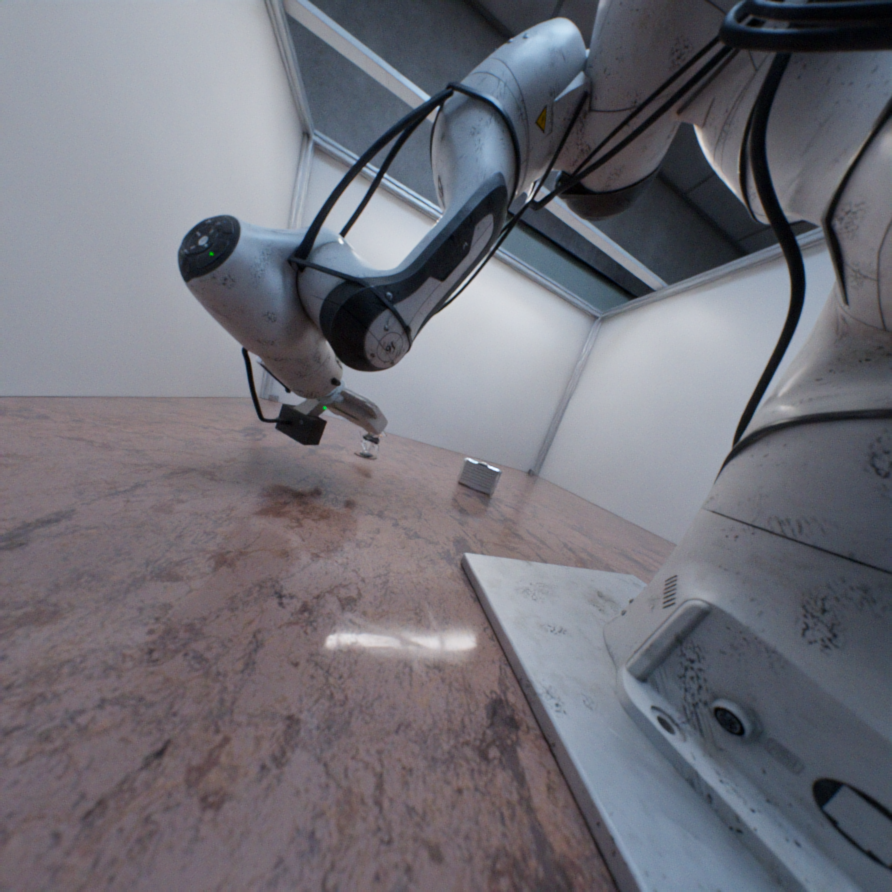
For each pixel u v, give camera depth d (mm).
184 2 392
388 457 671
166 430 373
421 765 108
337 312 213
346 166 869
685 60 204
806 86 153
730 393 733
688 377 845
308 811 88
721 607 141
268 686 118
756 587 138
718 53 173
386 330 230
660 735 135
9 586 124
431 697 136
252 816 83
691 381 834
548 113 242
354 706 121
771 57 168
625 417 1023
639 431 955
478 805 102
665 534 796
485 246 267
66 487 199
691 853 99
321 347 305
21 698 92
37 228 304
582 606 245
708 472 735
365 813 91
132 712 97
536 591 245
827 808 104
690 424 807
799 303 164
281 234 222
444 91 225
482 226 245
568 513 708
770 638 126
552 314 1216
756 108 161
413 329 260
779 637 125
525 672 156
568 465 1243
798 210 155
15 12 253
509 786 111
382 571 222
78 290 357
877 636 108
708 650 142
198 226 203
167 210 449
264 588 168
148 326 470
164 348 515
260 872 75
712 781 119
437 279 244
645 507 870
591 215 315
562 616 220
